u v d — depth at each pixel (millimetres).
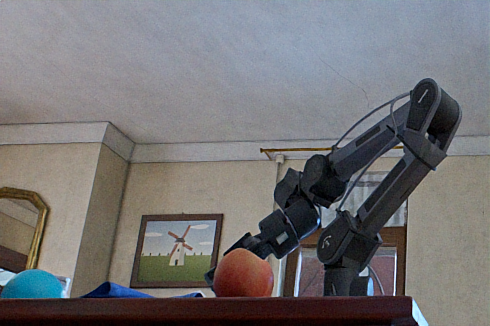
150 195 4837
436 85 943
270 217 1049
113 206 4722
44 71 3897
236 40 3607
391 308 657
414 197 4723
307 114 4442
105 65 3840
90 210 4442
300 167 4853
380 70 3911
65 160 4548
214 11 3357
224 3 3296
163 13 3369
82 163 4532
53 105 4302
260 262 767
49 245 4329
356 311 658
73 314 672
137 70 3896
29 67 3852
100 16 3387
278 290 4553
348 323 689
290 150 4723
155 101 4260
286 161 4877
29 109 4353
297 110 4387
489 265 4519
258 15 3393
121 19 3414
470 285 4477
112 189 4712
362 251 1017
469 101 4275
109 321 683
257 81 4026
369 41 3622
